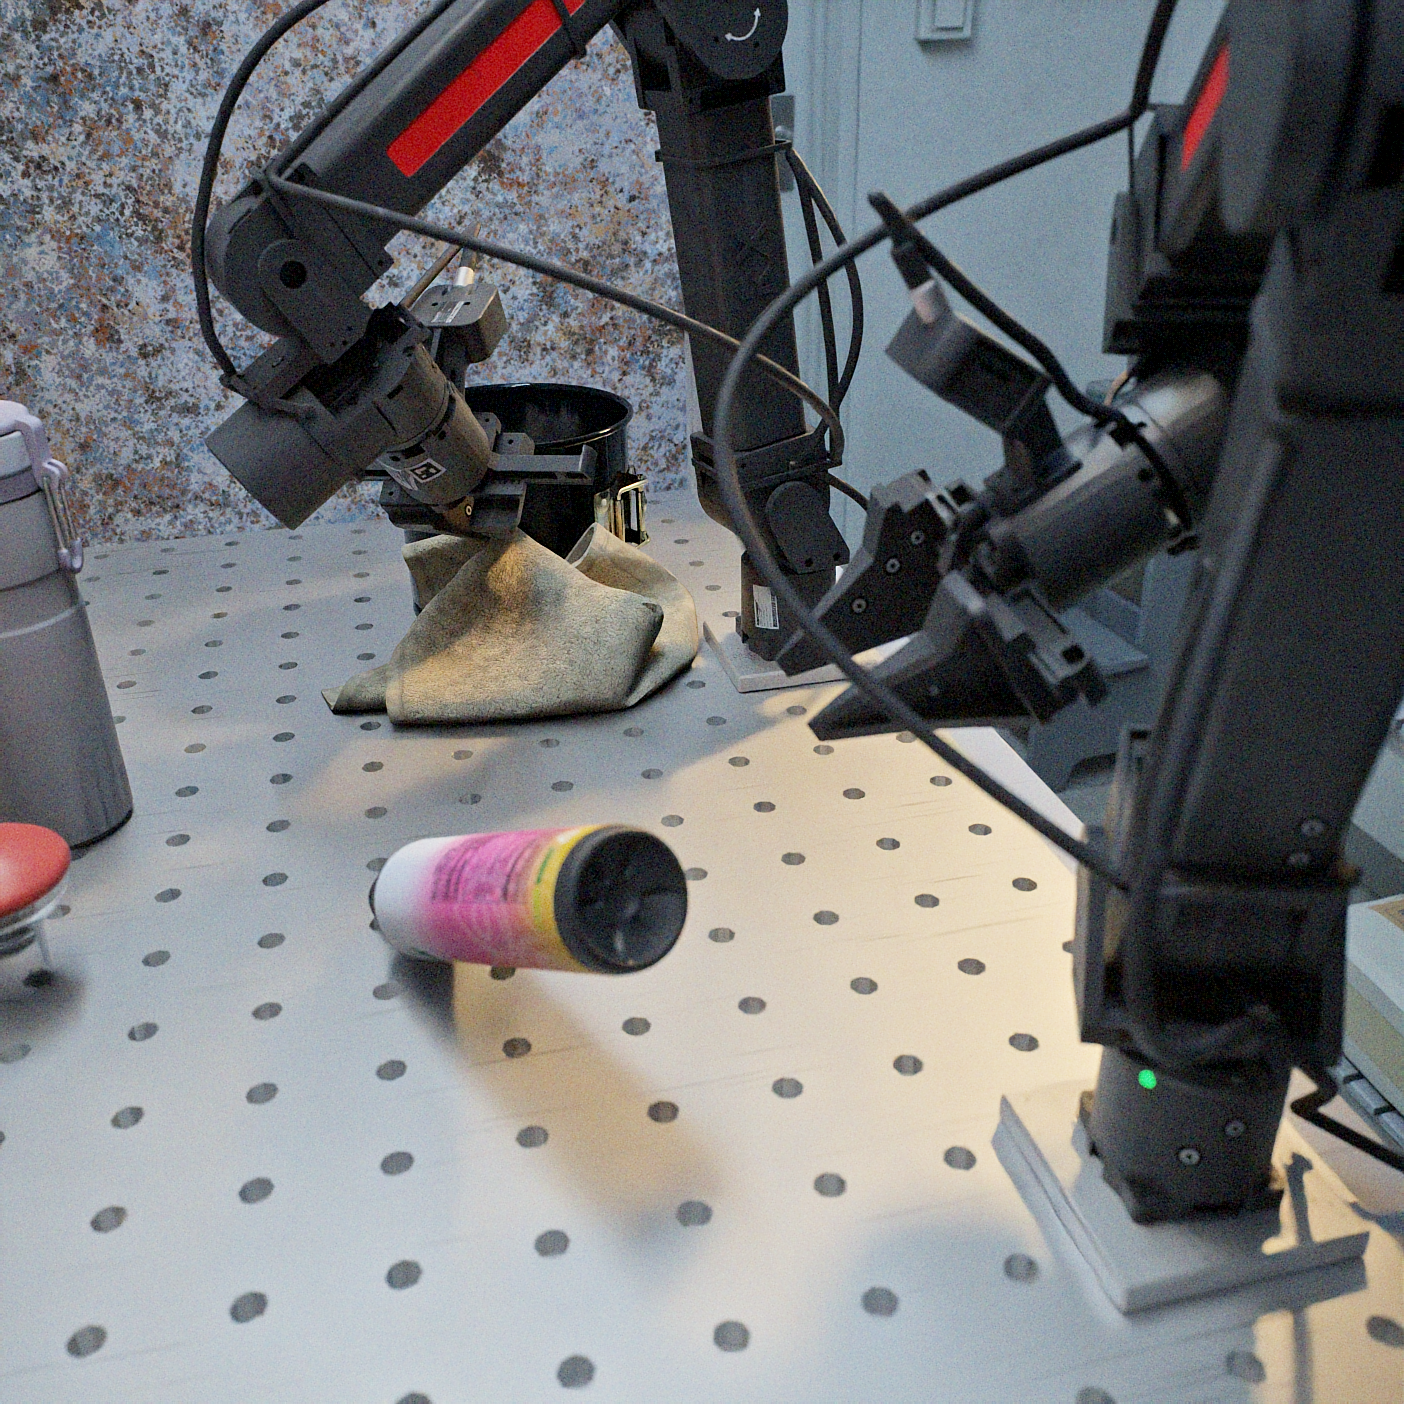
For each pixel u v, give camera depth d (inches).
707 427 31.60
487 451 29.84
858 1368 16.50
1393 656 13.09
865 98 84.58
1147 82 17.72
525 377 44.15
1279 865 15.64
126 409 41.63
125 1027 22.41
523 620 33.27
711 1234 18.36
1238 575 11.21
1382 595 12.57
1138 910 11.76
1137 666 86.35
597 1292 17.56
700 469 32.19
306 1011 22.68
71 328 40.26
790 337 29.92
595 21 25.31
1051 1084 20.18
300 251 24.21
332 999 22.94
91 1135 20.23
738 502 16.80
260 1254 18.21
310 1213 18.82
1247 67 10.61
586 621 32.01
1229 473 13.25
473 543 34.10
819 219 90.32
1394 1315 17.01
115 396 41.39
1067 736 88.44
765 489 30.99
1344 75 9.31
